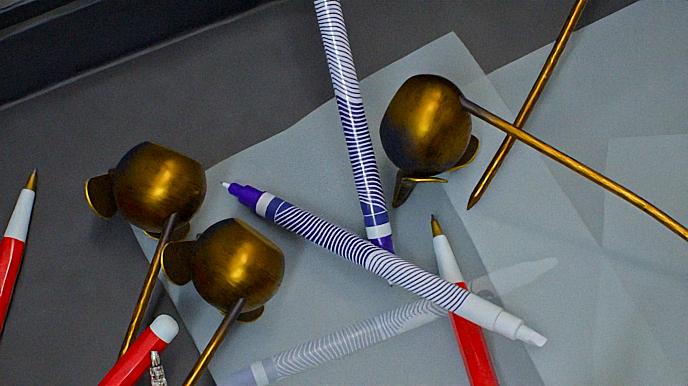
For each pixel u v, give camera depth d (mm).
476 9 753
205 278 677
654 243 727
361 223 729
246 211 730
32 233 727
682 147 738
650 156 737
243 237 675
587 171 680
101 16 706
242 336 716
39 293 720
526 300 721
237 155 736
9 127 739
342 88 697
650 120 741
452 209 730
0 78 719
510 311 720
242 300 675
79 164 735
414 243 727
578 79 745
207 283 677
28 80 732
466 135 693
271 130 739
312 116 740
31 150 736
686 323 719
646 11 753
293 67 746
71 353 714
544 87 744
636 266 725
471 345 690
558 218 730
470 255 726
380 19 752
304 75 745
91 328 717
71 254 725
